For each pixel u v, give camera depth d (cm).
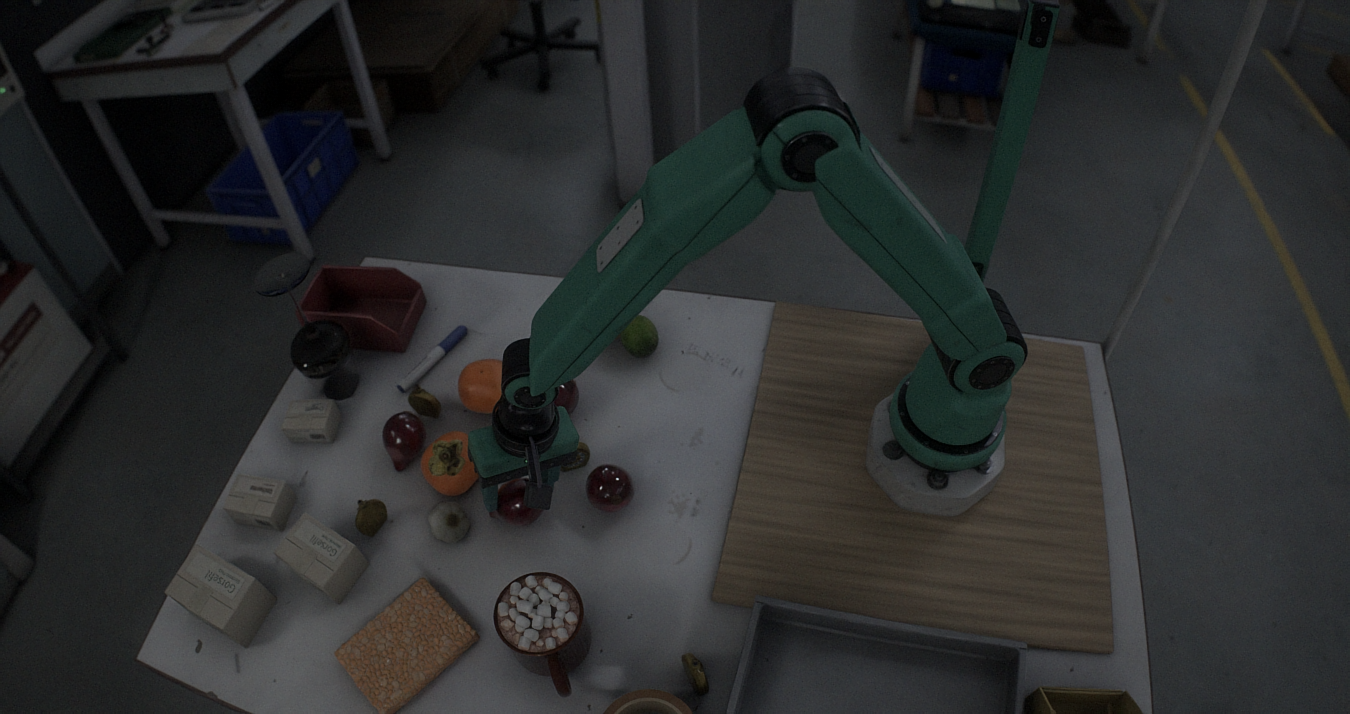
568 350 64.9
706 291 222.0
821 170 52.5
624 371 104.3
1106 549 79.6
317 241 249.0
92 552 166.0
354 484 93.2
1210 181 252.7
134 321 227.3
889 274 60.7
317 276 110.2
